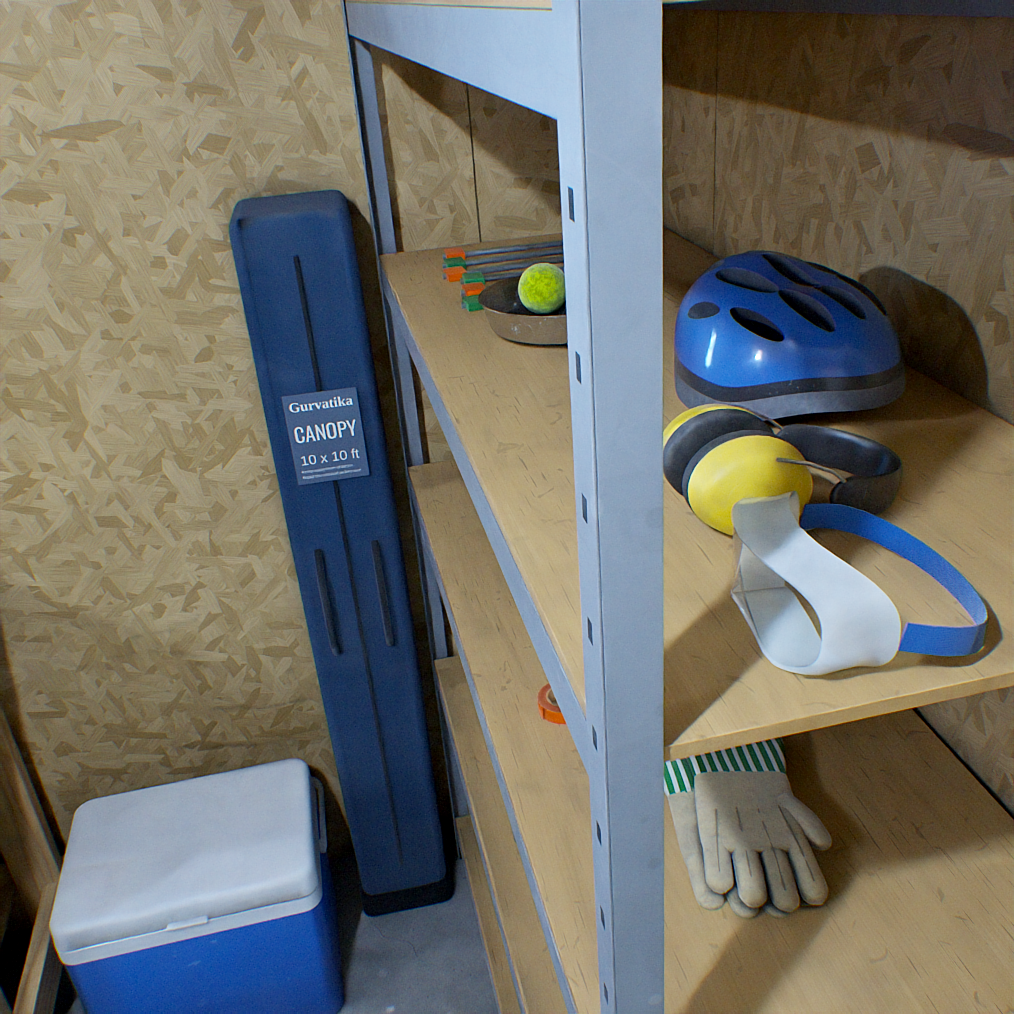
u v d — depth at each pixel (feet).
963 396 3.283
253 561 6.421
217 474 6.105
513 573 2.647
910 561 2.383
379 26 3.585
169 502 6.116
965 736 3.600
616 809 1.921
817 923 3.057
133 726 6.771
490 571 5.011
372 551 5.749
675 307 4.318
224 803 6.477
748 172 4.548
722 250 4.974
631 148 1.364
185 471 6.051
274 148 5.358
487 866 5.234
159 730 6.832
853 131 3.655
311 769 7.271
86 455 5.872
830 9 3.616
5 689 6.433
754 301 3.075
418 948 6.937
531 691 4.147
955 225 3.177
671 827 3.439
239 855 6.074
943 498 2.665
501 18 1.726
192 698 6.777
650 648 1.762
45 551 6.079
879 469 2.715
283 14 5.087
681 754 1.913
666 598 2.338
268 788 6.570
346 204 5.166
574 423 1.643
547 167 5.724
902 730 3.782
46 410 5.705
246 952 6.067
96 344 5.604
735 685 2.040
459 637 4.588
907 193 3.397
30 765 6.727
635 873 2.014
